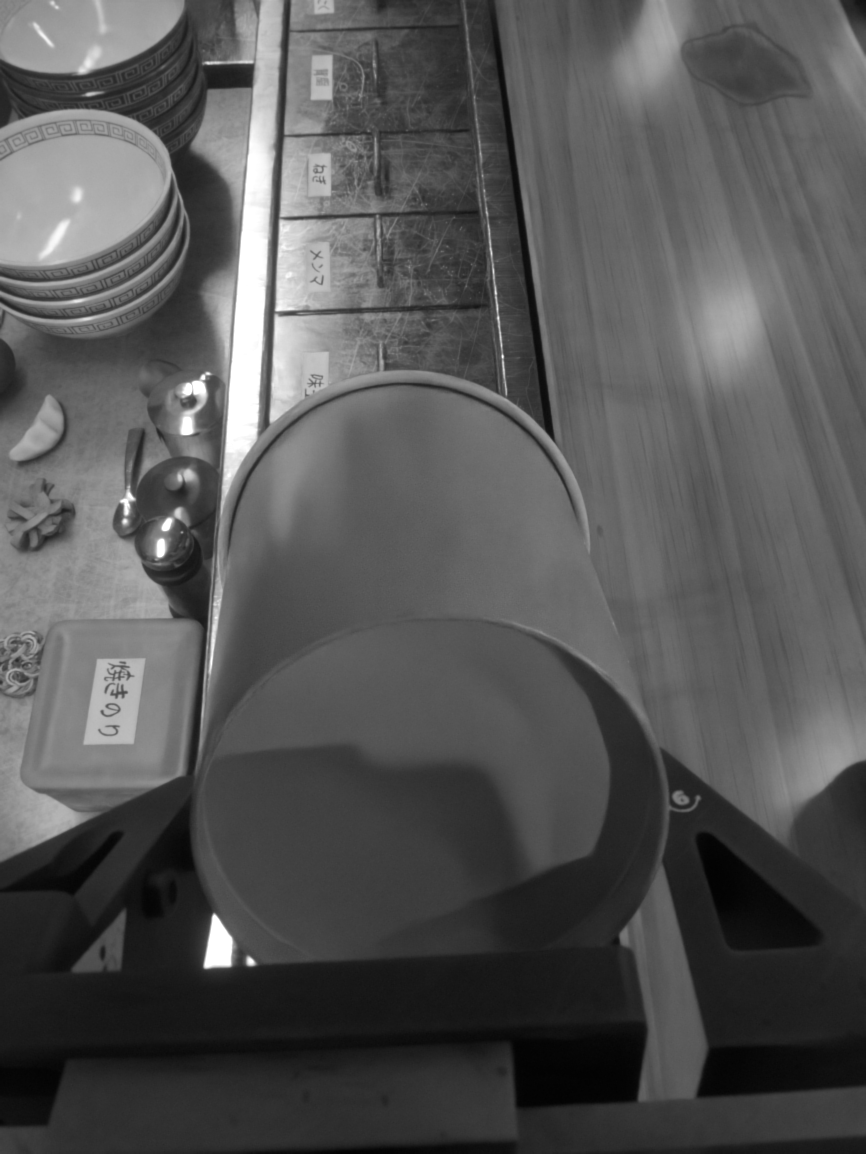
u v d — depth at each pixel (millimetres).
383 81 842
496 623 100
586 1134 75
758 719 460
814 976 101
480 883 121
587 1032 76
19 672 720
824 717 461
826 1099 76
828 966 102
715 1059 98
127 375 879
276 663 101
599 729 114
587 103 685
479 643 109
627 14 740
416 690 111
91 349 895
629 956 80
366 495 137
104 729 627
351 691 110
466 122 814
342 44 869
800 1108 75
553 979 78
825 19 739
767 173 649
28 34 906
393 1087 74
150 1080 76
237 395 662
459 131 818
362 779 114
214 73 1119
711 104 686
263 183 767
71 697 638
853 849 430
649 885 114
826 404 553
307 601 110
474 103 817
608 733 115
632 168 651
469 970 80
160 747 621
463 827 118
